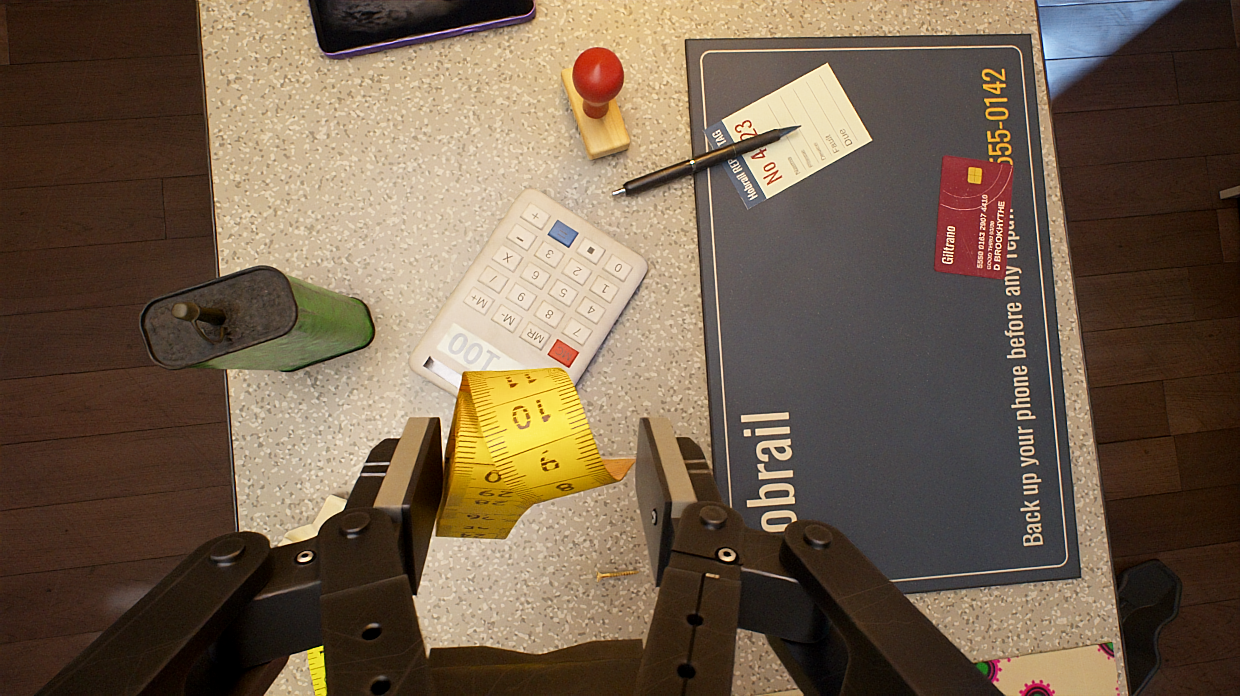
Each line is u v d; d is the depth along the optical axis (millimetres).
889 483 455
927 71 474
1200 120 1512
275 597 106
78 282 1289
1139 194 1489
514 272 429
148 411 1287
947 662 95
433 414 435
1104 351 1461
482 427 122
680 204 457
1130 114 1498
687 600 96
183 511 1282
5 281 1278
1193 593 1448
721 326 451
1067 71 1490
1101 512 470
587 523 439
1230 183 1509
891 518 454
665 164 457
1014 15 485
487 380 131
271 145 435
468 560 432
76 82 1309
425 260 440
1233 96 1522
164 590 98
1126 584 1355
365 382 432
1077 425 472
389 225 439
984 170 473
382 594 94
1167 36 1516
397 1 438
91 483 1271
